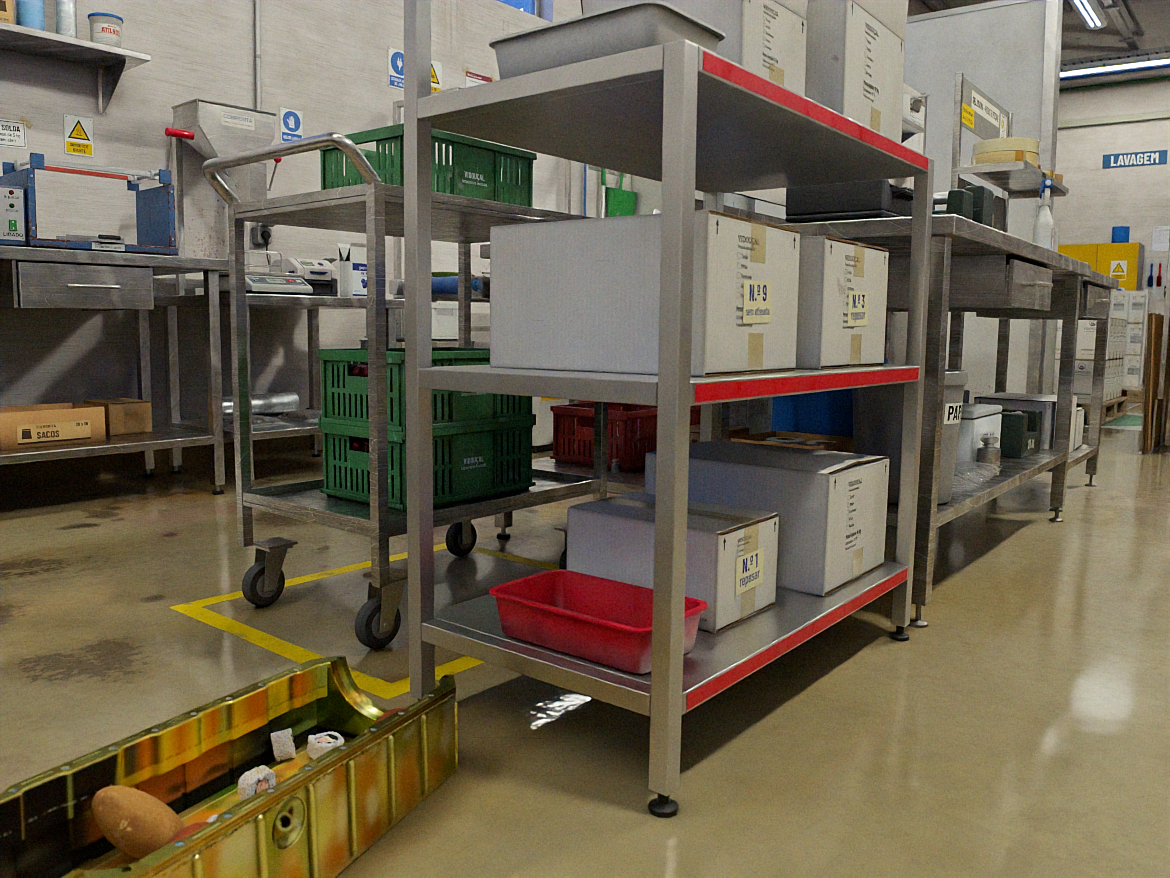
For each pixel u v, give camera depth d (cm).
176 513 298.0
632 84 113.2
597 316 130.0
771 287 133.6
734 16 127.3
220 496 328.9
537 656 128.5
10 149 327.4
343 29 435.9
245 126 367.5
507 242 139.1
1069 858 105.8
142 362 361.3
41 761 126.4
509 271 139.4
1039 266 241.4
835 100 148.8
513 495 197.6
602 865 104.9
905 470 179.8
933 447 186.2
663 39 113.8
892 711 148.7
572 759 131.3
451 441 195.2
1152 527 292.9
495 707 149.2
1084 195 1091.9
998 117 369.8
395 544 260.4
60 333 347.5
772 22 132.8
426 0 132.9
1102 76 1066.7
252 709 119.2
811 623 145.5
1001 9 468.9
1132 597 213.7
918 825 113.7
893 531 284.7
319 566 235.2
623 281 126.7
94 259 287.7
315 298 354.5
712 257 119.5
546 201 561.2
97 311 357.9
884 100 162.1
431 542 143.1
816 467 161.5
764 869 104.2
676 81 105.2
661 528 112.0
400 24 462.3
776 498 162.9
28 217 282.1
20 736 133.9
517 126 137.9
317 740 124.2
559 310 134.1
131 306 299.7
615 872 103.5
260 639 179.4
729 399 118.7
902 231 183.9
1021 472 251.5
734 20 127.3
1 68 322.2
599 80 112.1
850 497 164.0
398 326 407.7
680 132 105.5
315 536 268.7
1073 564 244.9
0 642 173.7
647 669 121.8
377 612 173.7
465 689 156.5
